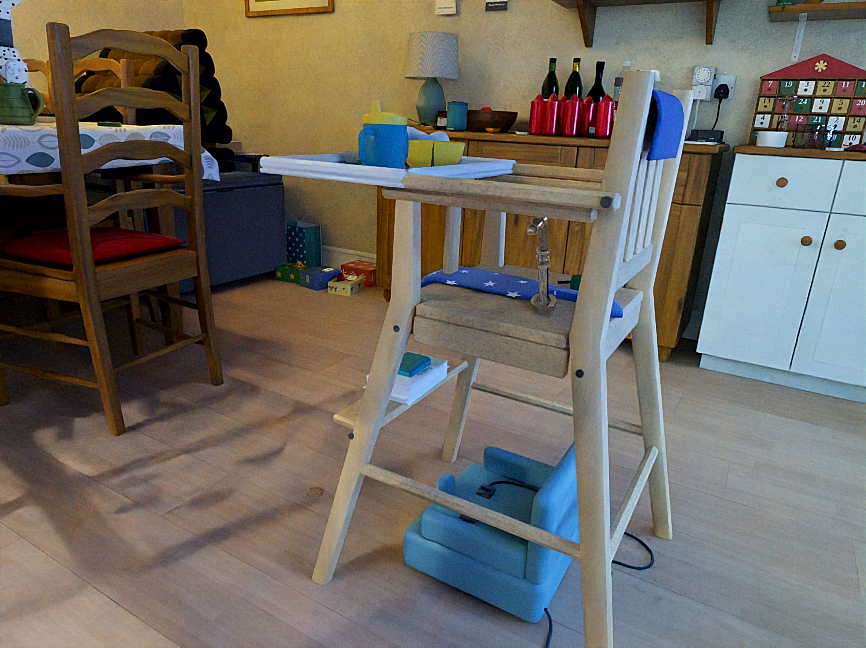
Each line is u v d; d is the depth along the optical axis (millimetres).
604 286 761
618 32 2344
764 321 1996
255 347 2199
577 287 1005
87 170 1384
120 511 1275
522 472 1262
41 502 1292
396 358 957
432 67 2514
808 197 1840
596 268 760
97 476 1392
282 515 1284
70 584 1075
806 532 1304
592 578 830
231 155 2808
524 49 2548
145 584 1082
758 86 2157
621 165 711
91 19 3073
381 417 999
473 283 1024
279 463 1475
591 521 821
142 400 1763
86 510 1273
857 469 1562
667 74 2296
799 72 2002
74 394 1781
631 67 2354
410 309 929
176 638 974
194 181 1669
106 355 1513
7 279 1529
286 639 981
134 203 1508
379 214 2662
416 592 1091
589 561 829
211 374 1869
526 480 1263
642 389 1143
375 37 2898
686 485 1458
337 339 2314
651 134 810
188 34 2506
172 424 1636
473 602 1074
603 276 758
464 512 927
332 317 2565
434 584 1112
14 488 1335
